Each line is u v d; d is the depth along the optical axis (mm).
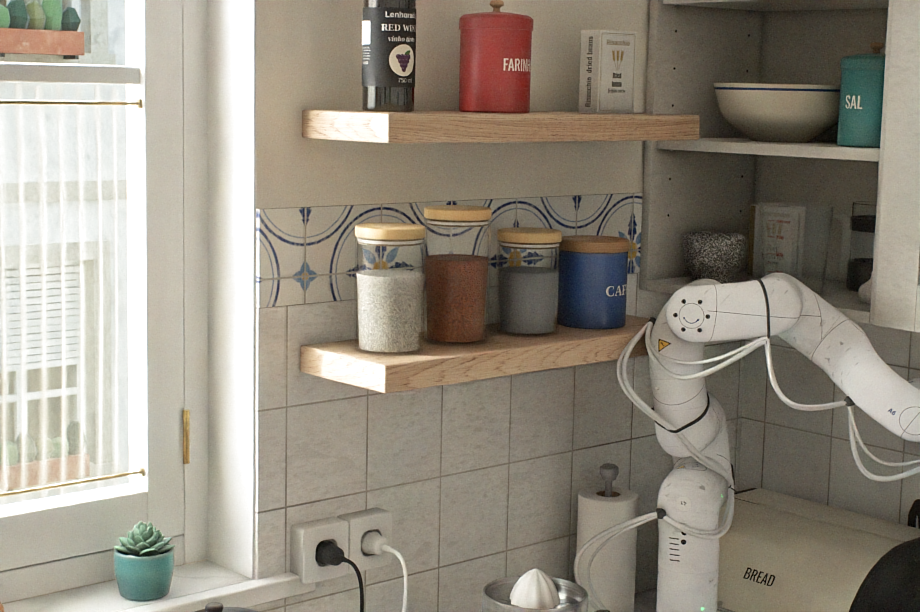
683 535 2392
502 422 2553
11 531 2123
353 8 2260
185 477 2306
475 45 2262
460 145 2428
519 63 2268
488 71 2258
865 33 2686
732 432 2963
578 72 2582
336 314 2298
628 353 2408
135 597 2151
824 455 2841
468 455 2510
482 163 2463
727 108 2621
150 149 2195
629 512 2563
